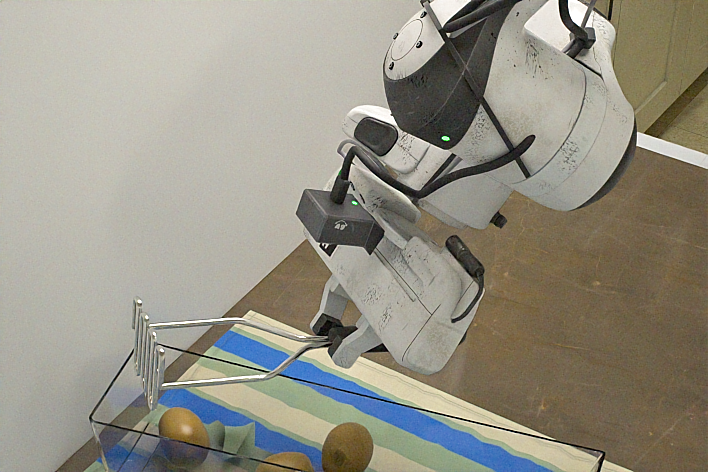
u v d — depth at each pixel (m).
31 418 1.273
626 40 2.743
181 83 1.300
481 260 1.567
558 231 1.606
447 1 1.016
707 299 1.522
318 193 1.150
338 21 1.498
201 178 1.377
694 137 3.185
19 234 1.179
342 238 1.136
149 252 1.344
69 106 1.179
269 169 1.478
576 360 1.449
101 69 1.199
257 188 1.470
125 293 1.333
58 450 1.324
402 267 1.154
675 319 1.497
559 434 1.372
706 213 1.634
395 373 1.432
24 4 1.096
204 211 1.400
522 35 1.012
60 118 1.175
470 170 1.046
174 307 1.411
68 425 1.324
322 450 1.274
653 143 1.742
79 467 1.335
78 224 1.240
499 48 0.997
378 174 1.110
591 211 1.635
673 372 1.437
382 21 1.577
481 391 1.415
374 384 1.420
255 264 1.516
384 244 1.179
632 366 1.443
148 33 1.236
